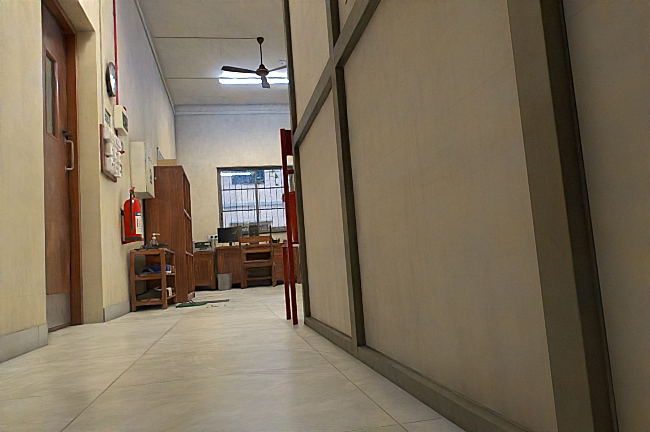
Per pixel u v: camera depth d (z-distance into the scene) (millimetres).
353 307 1482
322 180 1982
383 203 1233
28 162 2348
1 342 1953
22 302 2195
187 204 6400
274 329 2370
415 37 979
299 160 2539
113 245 4003
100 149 3734
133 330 2829
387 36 1139
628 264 487
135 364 1674
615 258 503
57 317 3202
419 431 814
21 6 2365
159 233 5529
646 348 471
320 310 2182
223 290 8566
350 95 1489
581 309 523
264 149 10056
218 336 2263
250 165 9965
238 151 9954
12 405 1213
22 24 2365
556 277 555
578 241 532
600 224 521
